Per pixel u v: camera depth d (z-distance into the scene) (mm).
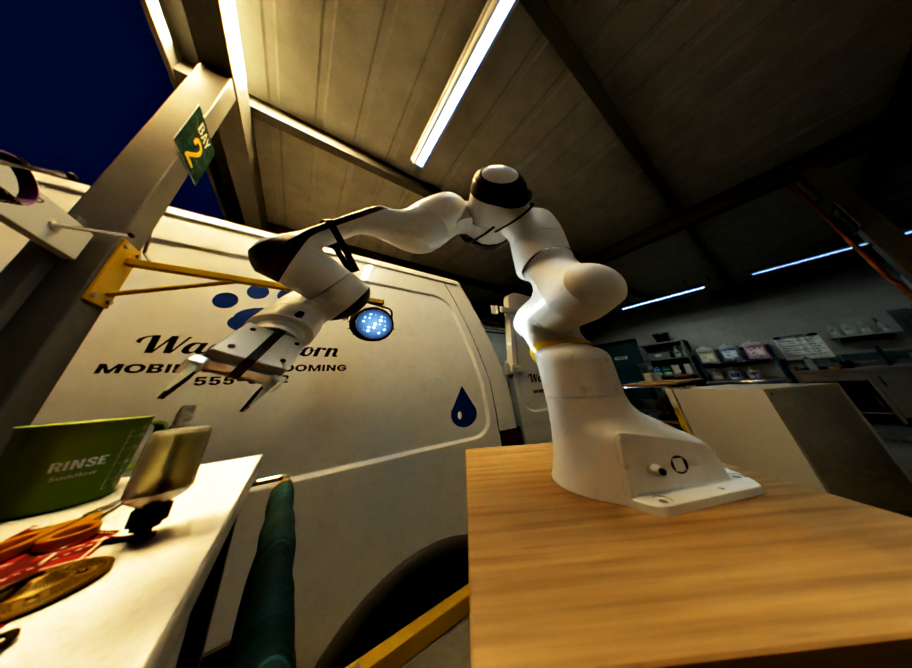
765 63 1161
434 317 1379
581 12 963
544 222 424
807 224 2512
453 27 982
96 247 542
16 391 421
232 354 247
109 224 569
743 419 1069
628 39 1049
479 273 3152
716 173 1790
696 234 2412
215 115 865
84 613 153
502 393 1353
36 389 453
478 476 336
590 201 2000
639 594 139
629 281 3730
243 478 399
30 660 126
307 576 656
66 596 168
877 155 1649
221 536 236
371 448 877
